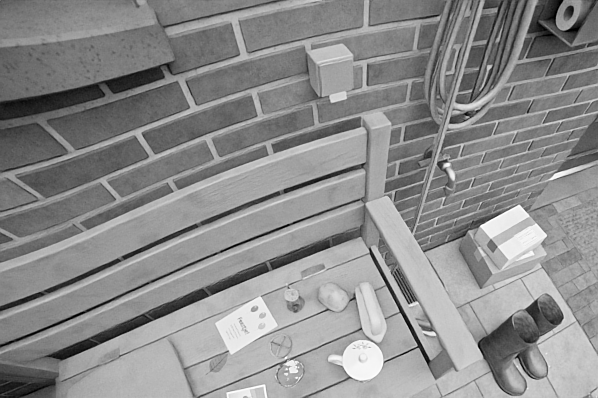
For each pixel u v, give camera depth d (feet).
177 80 1.434
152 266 2.115
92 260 1.783
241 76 1.559
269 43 1.465
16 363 2.244
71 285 1.913
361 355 2.259
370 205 2.533
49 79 1.113
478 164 3.334
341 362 2.581
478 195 3.999
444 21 1.625
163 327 2.796
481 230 4.101
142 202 1.958
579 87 2.761
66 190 1.611
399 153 2.702
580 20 1.786
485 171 3.521
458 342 2.119
